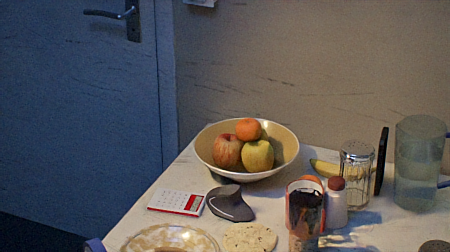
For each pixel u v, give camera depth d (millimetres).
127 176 2409
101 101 2312
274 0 1930
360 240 1739
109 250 1719
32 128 2482
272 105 2075
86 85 2307
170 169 1981
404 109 1924
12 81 2423
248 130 1889
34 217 2681
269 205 1852
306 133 2073
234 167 1975
